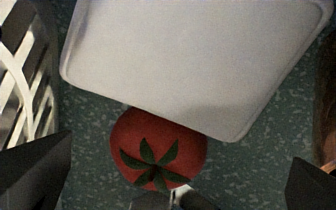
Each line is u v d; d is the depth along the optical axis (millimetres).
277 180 366
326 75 254
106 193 408
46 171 109
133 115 310
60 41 310
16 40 310
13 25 302
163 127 300
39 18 271
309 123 324
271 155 349
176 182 313
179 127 301
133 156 306
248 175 367
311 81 302
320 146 227
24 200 98
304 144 338
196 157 309
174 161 305
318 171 117
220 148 352
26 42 256
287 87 308
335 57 256
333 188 107
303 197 117
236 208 395
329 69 254
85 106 345
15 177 93
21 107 253
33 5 268
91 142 369
